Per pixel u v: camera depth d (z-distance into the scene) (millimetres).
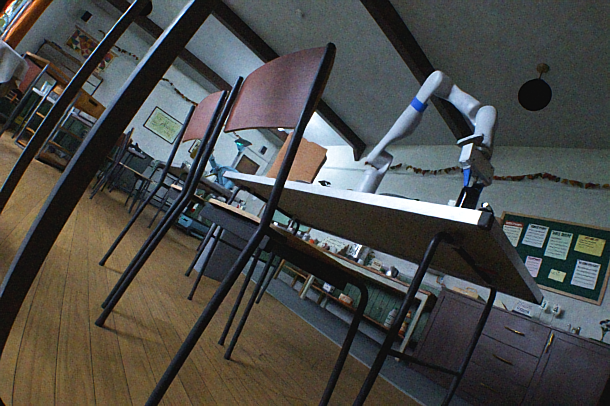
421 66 3296
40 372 488
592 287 2630
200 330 501
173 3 4589
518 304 2650
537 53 2589
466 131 4014
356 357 2220
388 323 3427
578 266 2800
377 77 4063
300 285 5311
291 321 2342
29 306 664
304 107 576
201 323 502
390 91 4199
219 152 7778
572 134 3199
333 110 5420
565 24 2202
